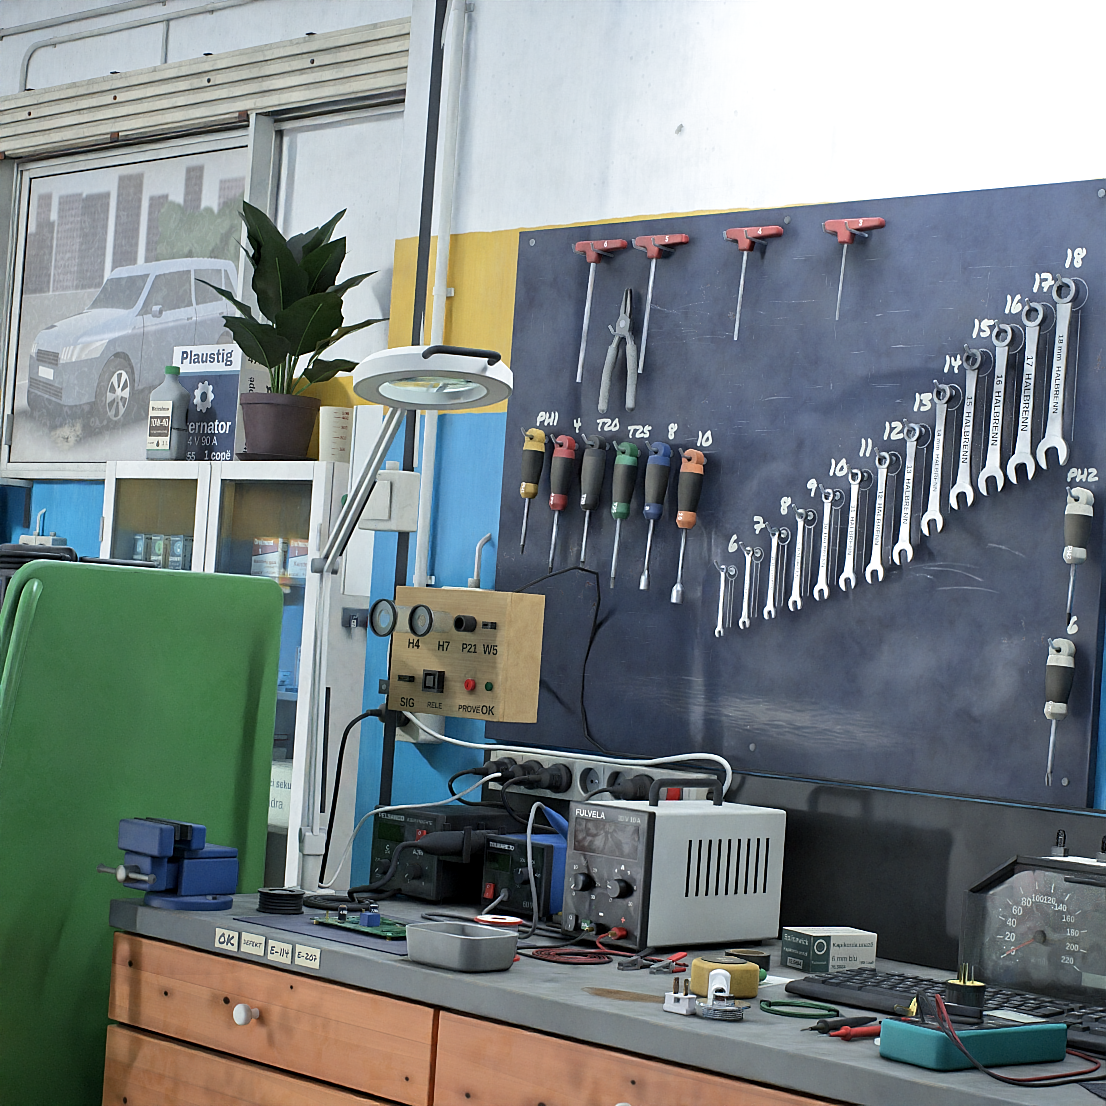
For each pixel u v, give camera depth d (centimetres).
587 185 342.2
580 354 333.9
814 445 307.8
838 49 311.6
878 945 294.9
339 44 584.7
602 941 286.2
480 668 317.0
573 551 336.8
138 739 316.0
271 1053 277.8
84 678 309.7
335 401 596.2
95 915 312.0
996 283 289.7
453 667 320.7
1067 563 280.1
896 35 305.1
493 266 354.8
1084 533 275.2
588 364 337.1
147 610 316.5
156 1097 292.6
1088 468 278.9
